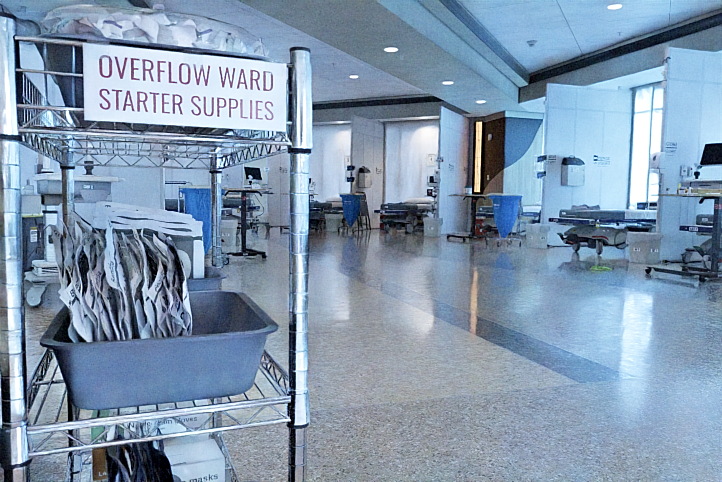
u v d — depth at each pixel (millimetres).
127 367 686
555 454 1790
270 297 4516
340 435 1910
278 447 1812
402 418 2066
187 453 1163
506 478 1631
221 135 877
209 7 7904
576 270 6569
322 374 2567
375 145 14803
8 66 602
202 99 674
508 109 12882
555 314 4001
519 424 2026
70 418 1323
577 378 2562
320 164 16162
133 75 644
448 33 7968
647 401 2279
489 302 4434
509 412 2139
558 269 6641
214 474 1141
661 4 7526
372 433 1930
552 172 9837
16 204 619
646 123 9937
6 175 610
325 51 10190
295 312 744
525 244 10362
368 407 2170
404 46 7686
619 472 1677
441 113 12211
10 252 617
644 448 1843
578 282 5598
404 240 10928
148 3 7775
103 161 6424
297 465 760
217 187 1405
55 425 648
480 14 8036
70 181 1285
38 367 859
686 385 2486
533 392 2366
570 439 1905
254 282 5295
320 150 16134
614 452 1810
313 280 5477
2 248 614
